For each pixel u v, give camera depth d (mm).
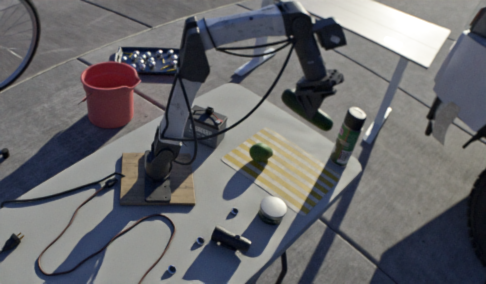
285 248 1084
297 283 1866
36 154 2338
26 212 1125
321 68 819
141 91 2690
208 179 1195
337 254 1958
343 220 2082
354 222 2076
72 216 1116
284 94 946
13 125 2499
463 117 1704
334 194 1174
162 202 1128
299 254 1957
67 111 2566
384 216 2107
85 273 1017
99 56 2976
